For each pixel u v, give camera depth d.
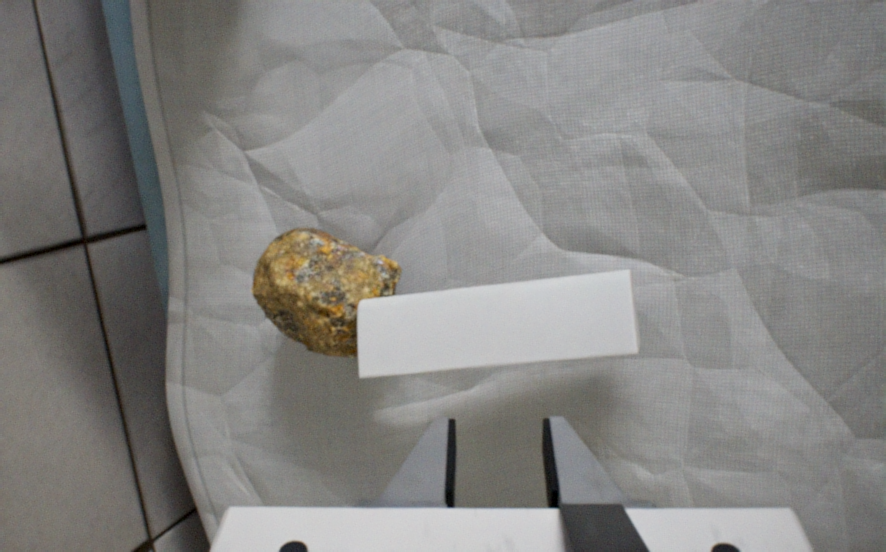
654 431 0.332
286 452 0.393
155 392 0.458
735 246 0.308
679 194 0.311
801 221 0.297
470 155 0.336
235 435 0.400
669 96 0.305
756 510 0.186
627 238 0.321
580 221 0.326
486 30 0.324
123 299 0.443
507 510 0.190
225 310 0.388
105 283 0.432
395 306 0.310
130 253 0.450
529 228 0.333
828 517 0.311
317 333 0.334
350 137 0.352
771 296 0.307
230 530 0.188
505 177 0.332
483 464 0.360
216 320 0.391
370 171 0.352
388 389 0.369
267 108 0.362
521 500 0.357
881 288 0.289
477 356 0.296
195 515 0.478
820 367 0.304
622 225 0.320
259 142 0.366
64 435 0.398
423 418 0.366
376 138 0.348
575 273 0.330
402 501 0.212
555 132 0.322
